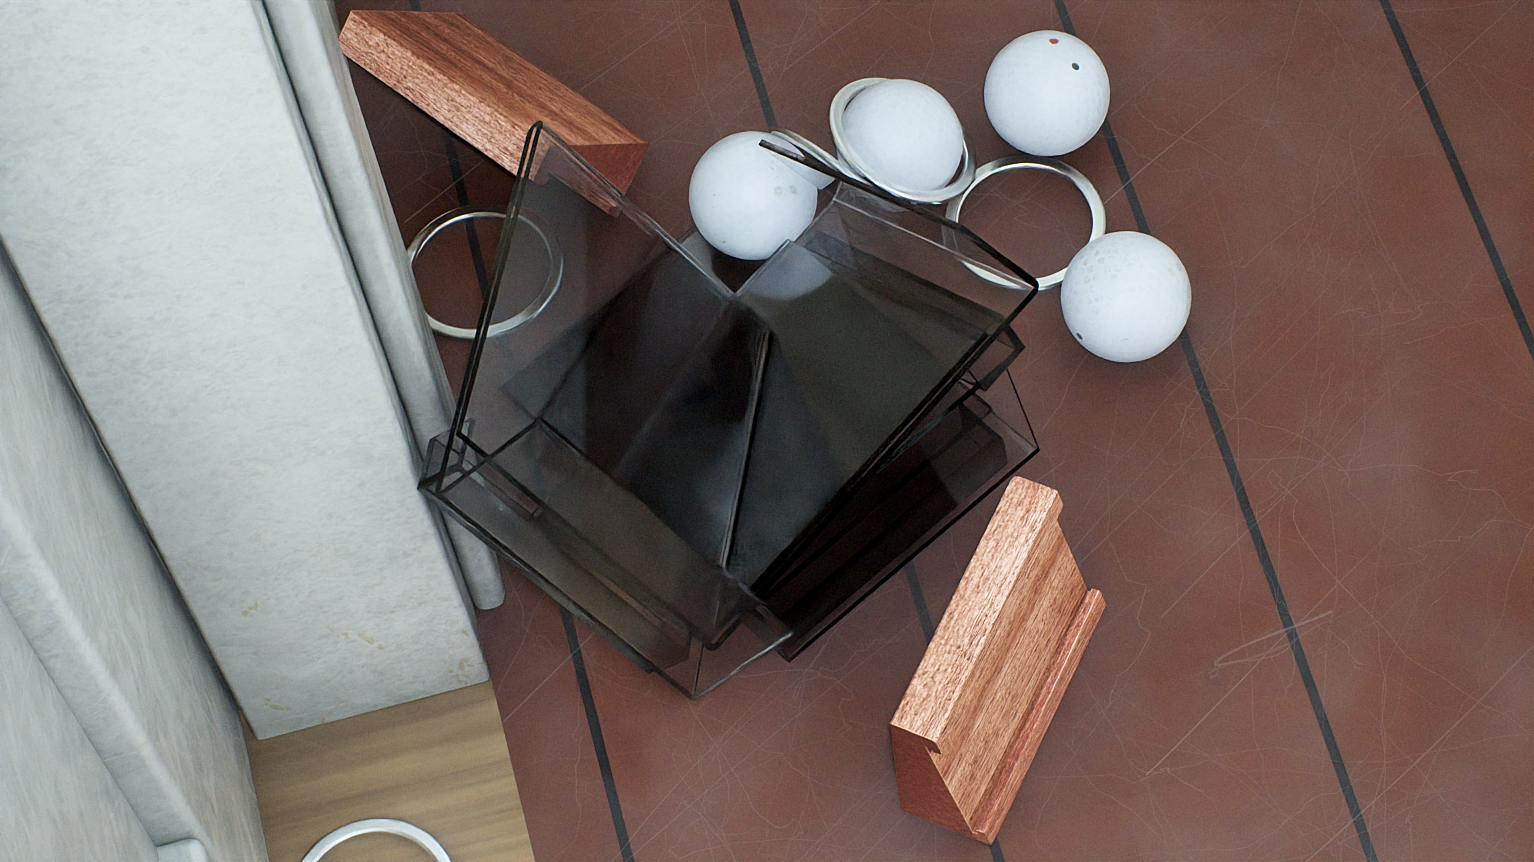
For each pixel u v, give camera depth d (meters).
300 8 0.818
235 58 0.789
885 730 1.072
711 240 1.131
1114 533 1.098
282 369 0.906
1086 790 1.056
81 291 0.852
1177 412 1.117
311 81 0.843
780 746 1.072
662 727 1.079
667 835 1.061
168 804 0.906
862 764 1.067
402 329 0.949
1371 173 1.155
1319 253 1.142
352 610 1.028
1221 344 1.128
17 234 0.825
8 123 0.787
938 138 1.136
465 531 1.054
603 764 1.074
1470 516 1.090
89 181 0.814
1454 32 1.180
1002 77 1.143
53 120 0.791
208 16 0.773
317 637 1.037
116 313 0.864
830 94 1.189
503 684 1.091
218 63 0.789
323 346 0.902
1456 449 1.102
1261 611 1.080
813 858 1.053
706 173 1.124
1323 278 1.137
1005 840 1.050
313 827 1.072
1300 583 1.084
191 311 0.872
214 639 1.023
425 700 1.090
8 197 0.812
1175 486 1.104
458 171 1.187
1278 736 1.059
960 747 1.026
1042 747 1.064
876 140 1.134
